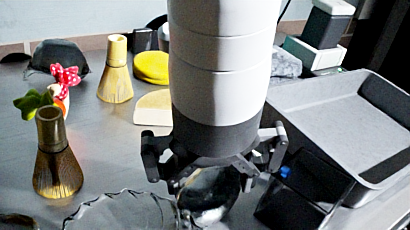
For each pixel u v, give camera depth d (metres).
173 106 0.255
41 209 0.359
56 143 0.347
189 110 0.236
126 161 0.447
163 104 0.521
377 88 0.713
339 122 0.625
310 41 0.748
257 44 0.195
